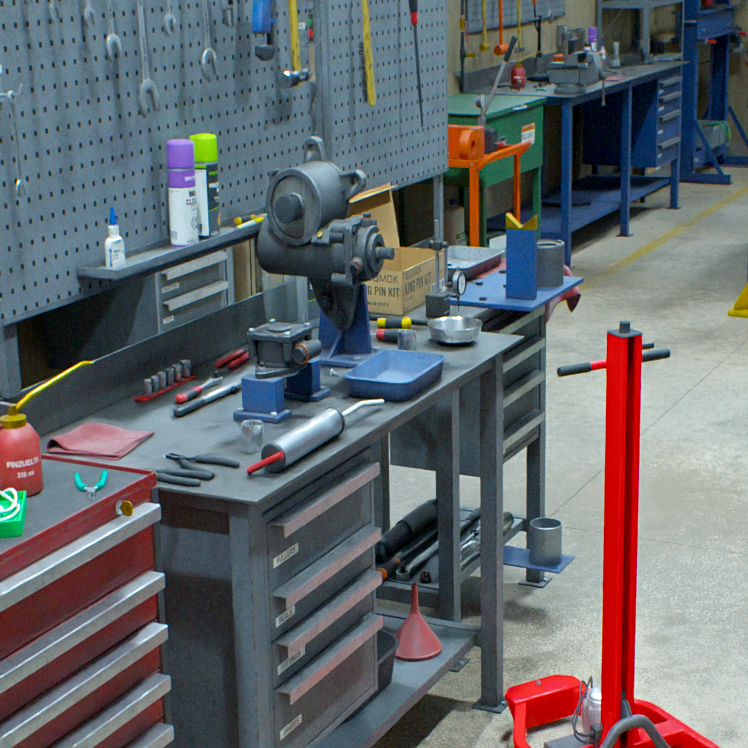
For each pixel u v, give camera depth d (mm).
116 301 6401
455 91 10162
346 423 3702
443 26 5205
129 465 3447
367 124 4808
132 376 3942
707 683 4781
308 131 4511
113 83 3696
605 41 12519
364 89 4769
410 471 6623
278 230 4078
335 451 3512
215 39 4051
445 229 9510
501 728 4542
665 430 7078
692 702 4669
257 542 3334
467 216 10521
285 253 4093
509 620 5227
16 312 3474
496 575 4541
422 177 5179
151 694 3123
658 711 4406
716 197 12621
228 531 3391
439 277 4626
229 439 3605
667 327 8791
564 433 7062
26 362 6688
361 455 3726
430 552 5136
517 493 6353
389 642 4347
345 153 4705
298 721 3581
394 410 3791
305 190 4026
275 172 4182
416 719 4601
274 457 3332
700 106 14323
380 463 5369
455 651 4498
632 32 13064
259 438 3510
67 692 2884
